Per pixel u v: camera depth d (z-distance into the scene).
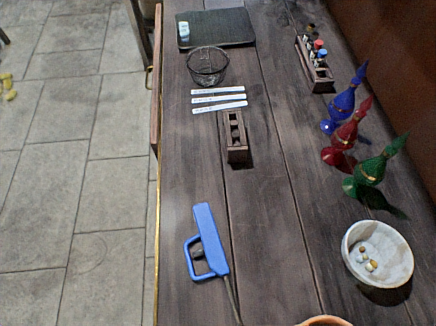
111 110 1.781
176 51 0.732
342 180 0.521
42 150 1.633
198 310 0.416
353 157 0.547
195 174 0.537
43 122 1.746
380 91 0.622
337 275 0.435
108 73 1.968
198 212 0.475
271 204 0.500
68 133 1.694
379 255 0.443
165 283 0.437
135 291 1.222
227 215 0.493
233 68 0.691
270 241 0.466
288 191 0.513
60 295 1.225
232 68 0.691
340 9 0.762
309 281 0.432
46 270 1.281
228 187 0.520
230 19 0.769
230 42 0.716
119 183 1.503
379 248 0.445
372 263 0.430
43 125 1.733
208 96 0.643
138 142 1.642
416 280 0.429
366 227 0.441
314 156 0.550
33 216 1.419
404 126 0.556
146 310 1.183
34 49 2.139
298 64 0.692
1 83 1.948
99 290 1.229
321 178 0.524
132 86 1.890
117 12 2.365
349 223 0.478
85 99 1.839
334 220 0.481
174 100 0.640
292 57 0.706
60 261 1.299
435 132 0.482
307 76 0.658
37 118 1.764
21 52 2.119
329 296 0.421
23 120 1.759
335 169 0.534
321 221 0.481
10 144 1.663
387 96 0.599
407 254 0.405
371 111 0.606
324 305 0.414
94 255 1.308
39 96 1.871
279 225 0.480
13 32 2.258
